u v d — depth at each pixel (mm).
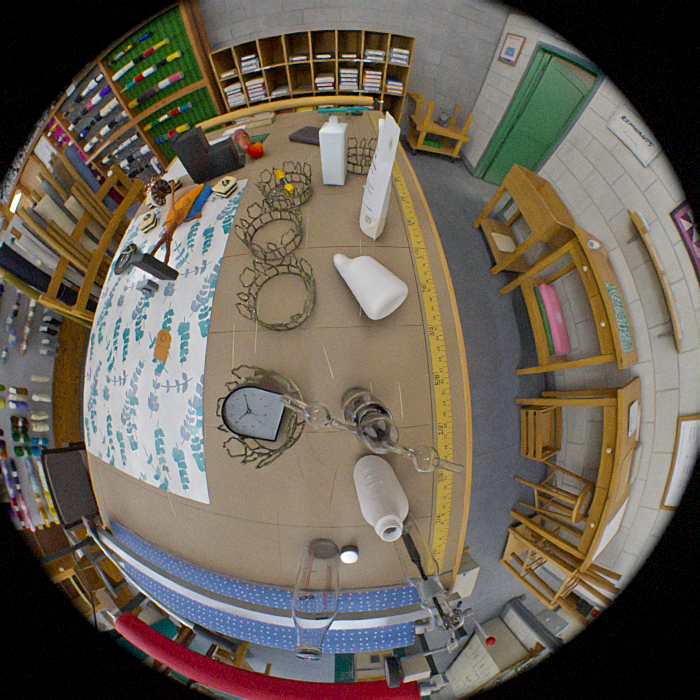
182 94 732
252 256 462
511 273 1497
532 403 1052
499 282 1467
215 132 705
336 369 399
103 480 299
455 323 425
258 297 435
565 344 923
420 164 1851
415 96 1287
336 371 398
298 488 343
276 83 1100
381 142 268
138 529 274
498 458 1135
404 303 433
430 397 386
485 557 907
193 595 182
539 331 1052
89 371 382
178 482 330
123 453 333
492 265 1508
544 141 941
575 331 959
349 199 510
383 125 252
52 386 782
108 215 814
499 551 908
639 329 389
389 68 987
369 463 314
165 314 426
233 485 339
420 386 392
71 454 473
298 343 411
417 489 342
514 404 1227
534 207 853
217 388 387
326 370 399
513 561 845
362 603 259
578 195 644
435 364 402
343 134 358
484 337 1349
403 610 206
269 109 692
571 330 998
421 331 419
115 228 895
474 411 1223
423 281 447
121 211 902
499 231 1472
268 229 483
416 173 1794
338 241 472
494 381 1271
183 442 355
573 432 892
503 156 1398
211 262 459
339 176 488
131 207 1835
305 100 672
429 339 415
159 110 804
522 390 1250
